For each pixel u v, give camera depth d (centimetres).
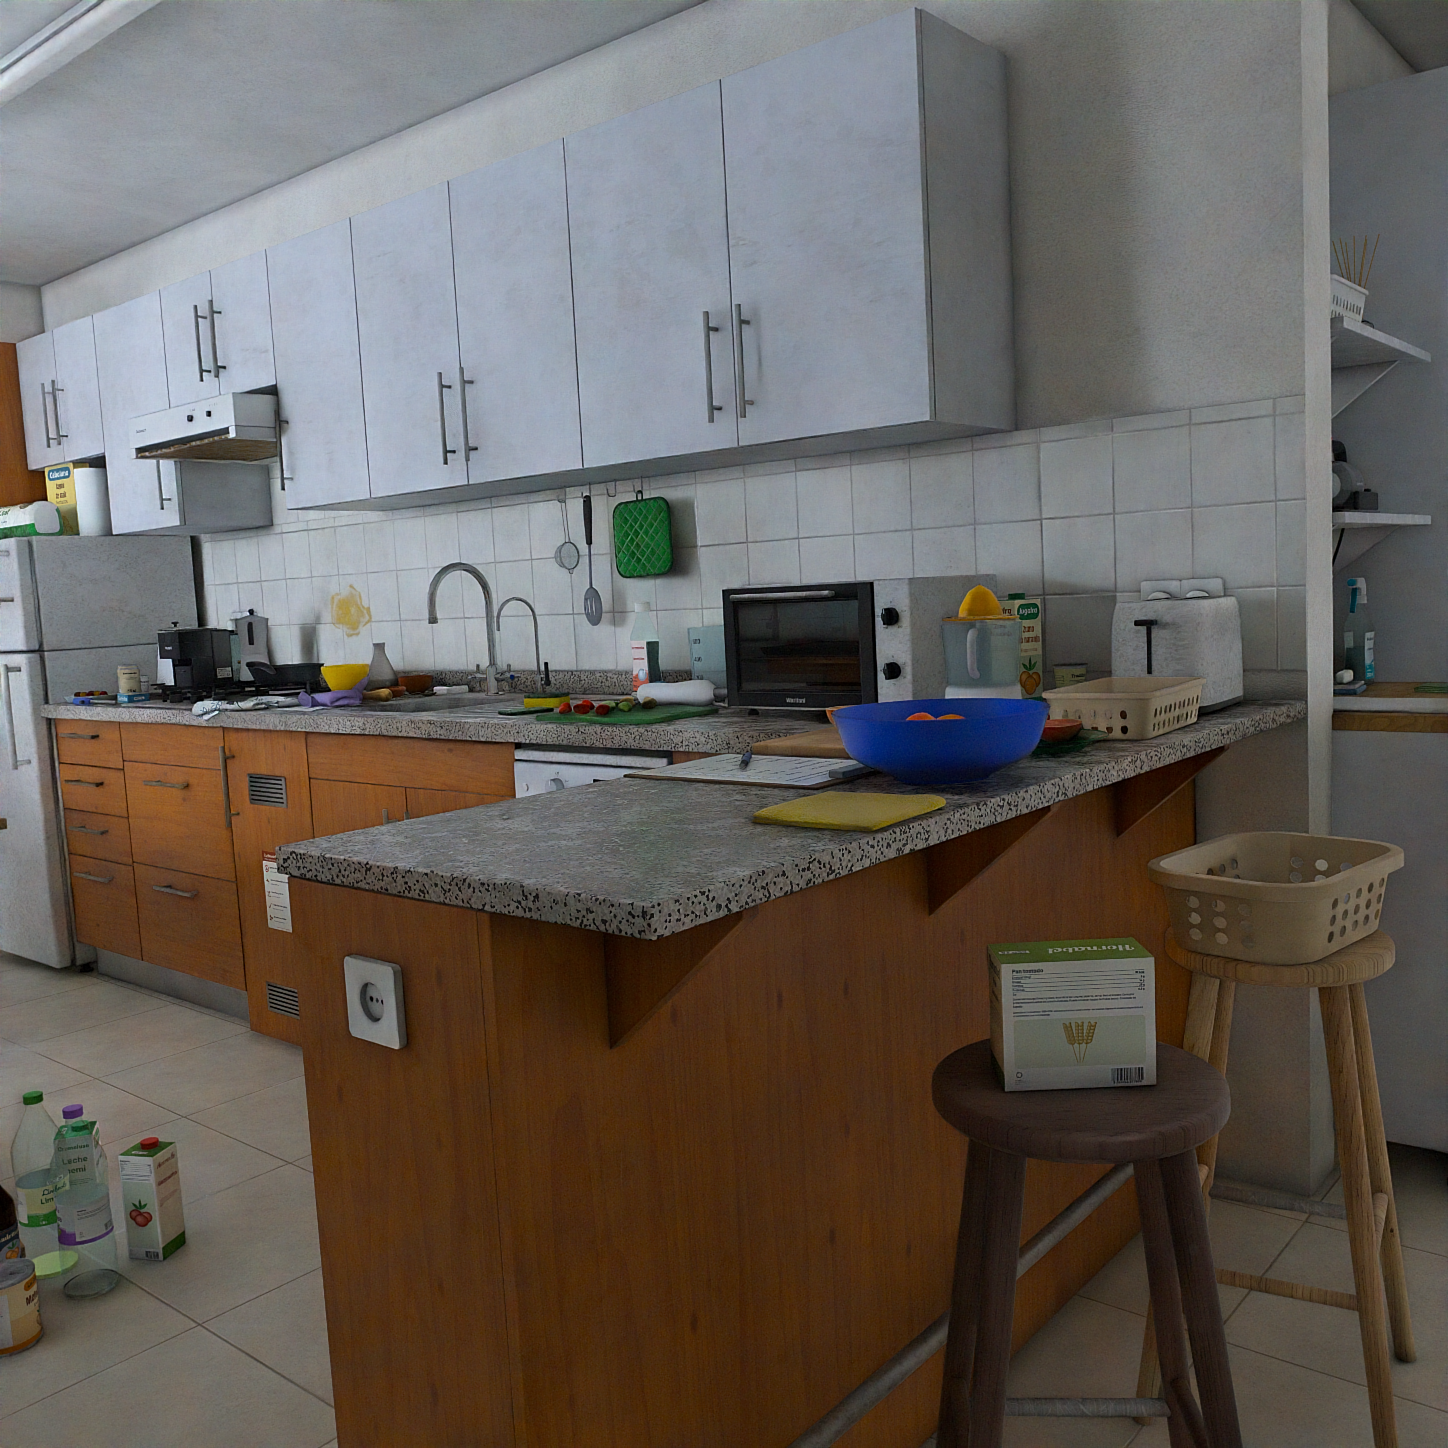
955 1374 150.6
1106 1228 224.1
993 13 259.0
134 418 397.8
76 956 440.4
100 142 371.8
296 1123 305.3
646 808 154.3
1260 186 231.1
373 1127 135.6
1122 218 247.3
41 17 292.5
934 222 239.8
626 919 108.5
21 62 306.9
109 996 415.7
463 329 319.2
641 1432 137.0
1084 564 258.9
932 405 241.2
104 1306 227.6
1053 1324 207.8
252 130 369.2
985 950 189.6
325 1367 206.1
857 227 245.9
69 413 453.8
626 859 125.3
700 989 142.3
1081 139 250.6
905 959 173.4
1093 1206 195.1
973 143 249.7
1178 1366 148.0
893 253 241.7
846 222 247.3
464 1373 130.2
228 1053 356.3
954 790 155.9
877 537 288.7
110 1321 222.6
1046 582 264.5
